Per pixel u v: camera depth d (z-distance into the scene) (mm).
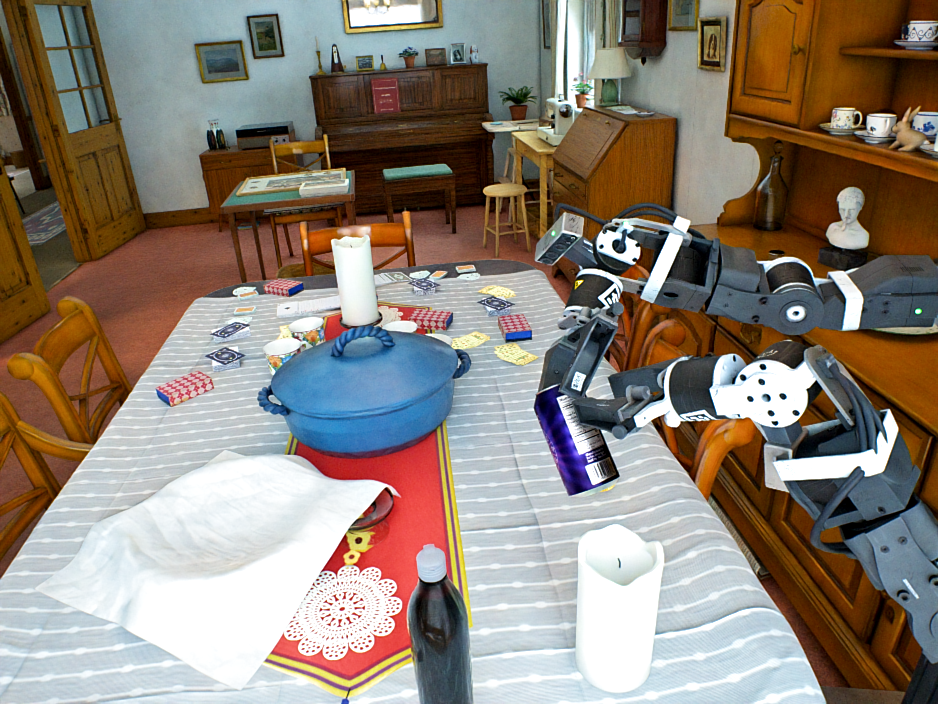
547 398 699
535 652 784
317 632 827
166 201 5929
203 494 1037
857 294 708
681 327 1393
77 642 828
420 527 998
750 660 739
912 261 709
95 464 1192
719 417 565
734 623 787
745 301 732
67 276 4840
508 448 1175
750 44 1959
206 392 1431
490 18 5604
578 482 682
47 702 748
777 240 2129
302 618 849
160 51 5403
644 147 3172
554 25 4761
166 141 5711
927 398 1215
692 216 3131
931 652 475
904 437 1224
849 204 1778
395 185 4970
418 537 978
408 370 1148
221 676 773
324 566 934
